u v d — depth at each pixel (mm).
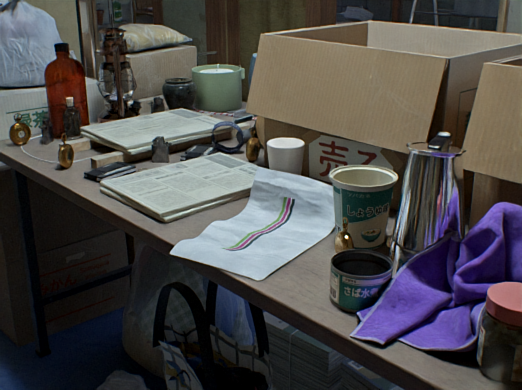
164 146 1359
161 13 4309
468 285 753
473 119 935
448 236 813
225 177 1229
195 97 1733
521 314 642
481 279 777
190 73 1938
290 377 1493
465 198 1105
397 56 1031
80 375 1622
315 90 1150
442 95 997
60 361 1676
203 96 1762
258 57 1256
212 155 1355
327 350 1395
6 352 1718
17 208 1570
